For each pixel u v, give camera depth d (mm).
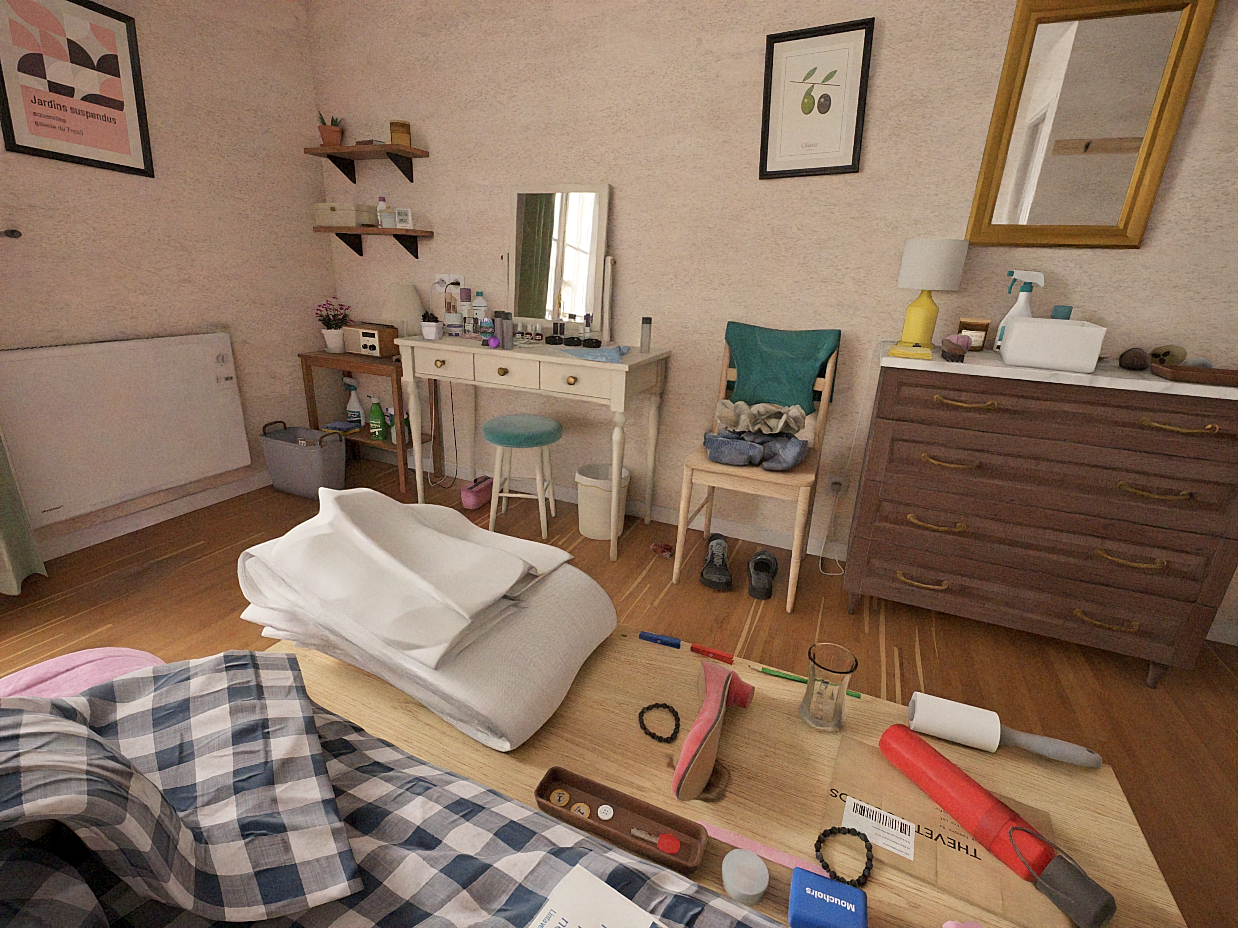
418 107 2442
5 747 384
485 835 510
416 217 2598
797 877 584
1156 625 1518
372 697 832
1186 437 1390
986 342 1865
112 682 584
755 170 1995
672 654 953
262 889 413
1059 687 1593
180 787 480
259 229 2502
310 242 2735
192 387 2270
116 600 1797
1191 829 1190
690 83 2000
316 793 491
